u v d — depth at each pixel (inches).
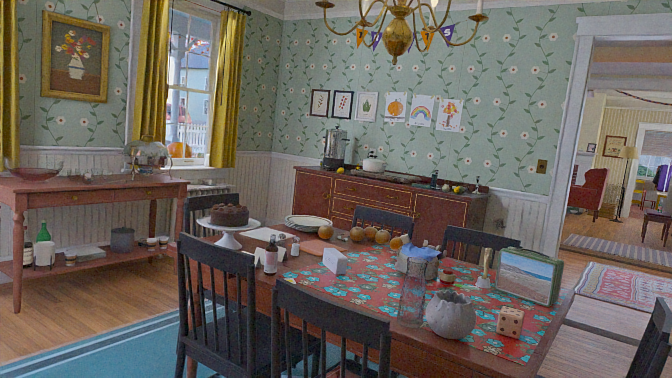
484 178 151.26
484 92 149.96
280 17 195.76
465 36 152.73
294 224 96.57
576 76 133.73
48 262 114.12
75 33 129.50
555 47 137.23
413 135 165.27
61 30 126.40
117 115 143.85
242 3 177.54
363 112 176.81
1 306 111.08
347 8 178.98
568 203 364.56
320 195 165.85
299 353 70.74
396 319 56.44
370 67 174.25
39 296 118.87
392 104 169.52
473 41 151.27
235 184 190.38
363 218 105.85
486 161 150.62
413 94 164.49
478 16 69.28
